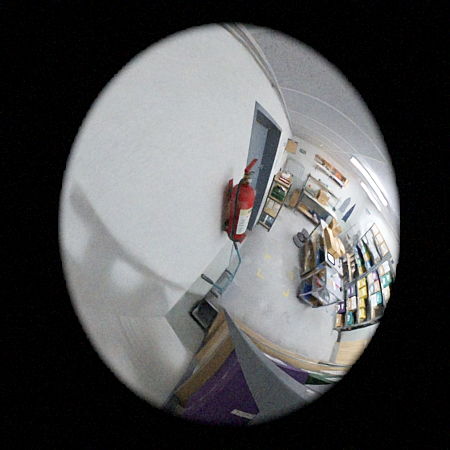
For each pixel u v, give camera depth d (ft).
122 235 0.498
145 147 0.421
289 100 1.435
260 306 4.678
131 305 0.685
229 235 2.351
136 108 0.191
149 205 0.679
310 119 1.844
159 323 1.254
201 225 1.593
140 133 0.329
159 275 1.121
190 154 0.810
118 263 0.489
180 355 0.894
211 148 0.985
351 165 2.296
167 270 1.255
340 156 2.891
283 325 3.800
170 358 0.660
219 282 5.482
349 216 6.016
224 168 1.391
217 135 0.936
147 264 0.865
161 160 0.595
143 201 0.609
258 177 5.158
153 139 0.440
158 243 0.939
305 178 9.274
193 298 3.065
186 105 0.462
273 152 3.842
